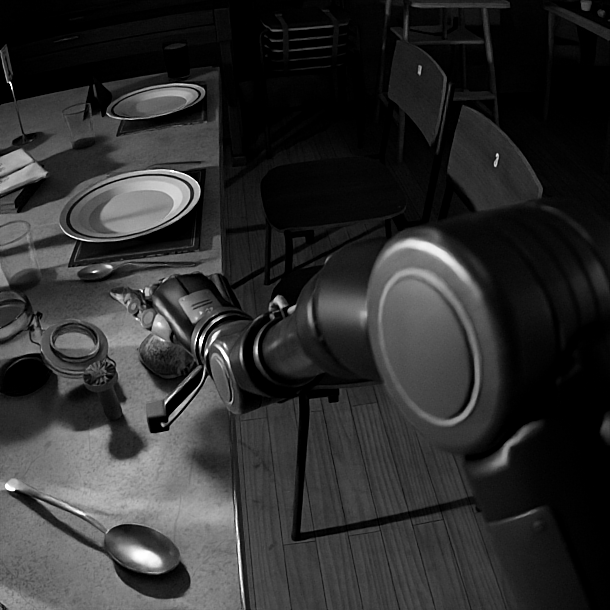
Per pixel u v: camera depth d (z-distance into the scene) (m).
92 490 0.639
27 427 0.715
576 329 0.209
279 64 2.809
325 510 1.457
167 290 0.632
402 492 1.482
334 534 1.401
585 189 2.636
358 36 2.642
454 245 0.210
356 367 0.309
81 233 1.030
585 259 0.218
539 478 0.201
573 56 3.449
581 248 0.220
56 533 0.593
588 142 3.054
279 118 3.450
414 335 0.233
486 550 1.327
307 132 3.258
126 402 0.744
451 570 1.297
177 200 1.113
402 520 1.417
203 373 0.556
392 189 1.745
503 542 0.216
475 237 0.213
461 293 0.208
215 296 0.628
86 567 0.561
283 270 2.258
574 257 0.217
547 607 0.198
